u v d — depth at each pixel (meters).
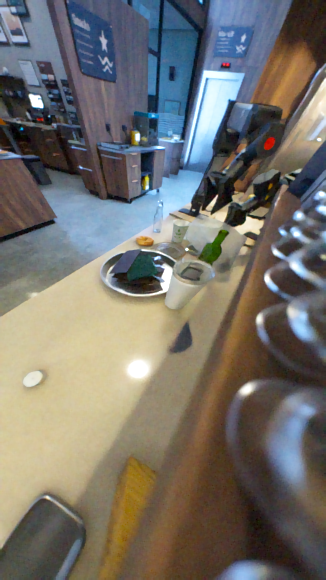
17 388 0.297
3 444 0.248
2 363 0.322
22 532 0.198
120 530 0.145
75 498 0.221
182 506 0.058
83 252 1.898
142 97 2.468
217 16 2.970
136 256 0.498
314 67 0.756
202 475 0.064
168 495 0.061
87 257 1.842
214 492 0.061
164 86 3.994
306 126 0.911
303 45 0.724
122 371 0.333
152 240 0.646
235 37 3.061
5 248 1.812
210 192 0.483
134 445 0.261
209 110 4.068
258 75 3.312
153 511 0.062
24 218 1.879
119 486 0.211
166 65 3.702
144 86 2.392
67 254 1.845
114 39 1.794
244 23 2.921
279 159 1.071
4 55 2.782
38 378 0.299
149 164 2.896
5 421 0.266
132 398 0.304
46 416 0.275
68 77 1.711
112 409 0.290
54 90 2.900
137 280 0.438
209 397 0.082
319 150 0.314
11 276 1.542
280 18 2.756
